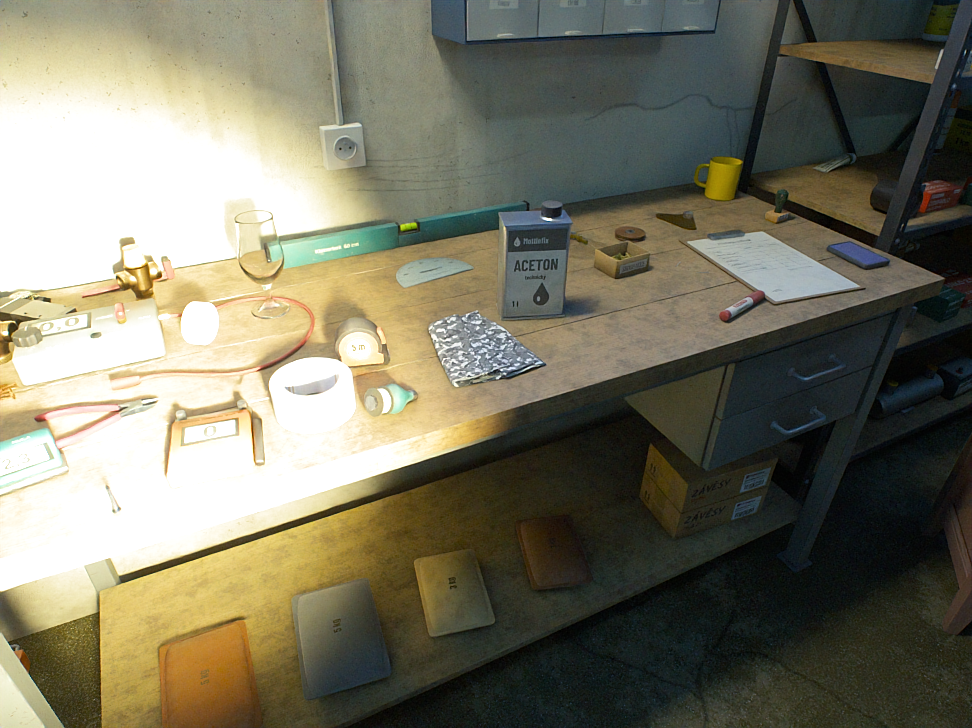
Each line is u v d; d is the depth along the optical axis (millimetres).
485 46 1395
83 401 938
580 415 2150
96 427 878
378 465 883
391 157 1424
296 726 1271
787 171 1940
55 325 1009
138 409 916
